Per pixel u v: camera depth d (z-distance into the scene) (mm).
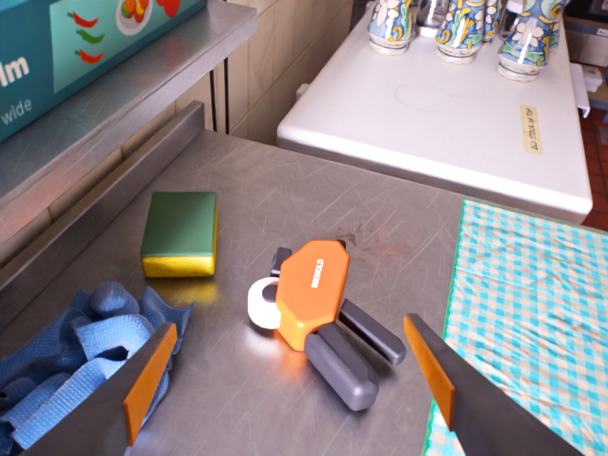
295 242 688
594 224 2203
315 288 562
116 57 467
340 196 773
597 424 520
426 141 937
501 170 885
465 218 758
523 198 867
